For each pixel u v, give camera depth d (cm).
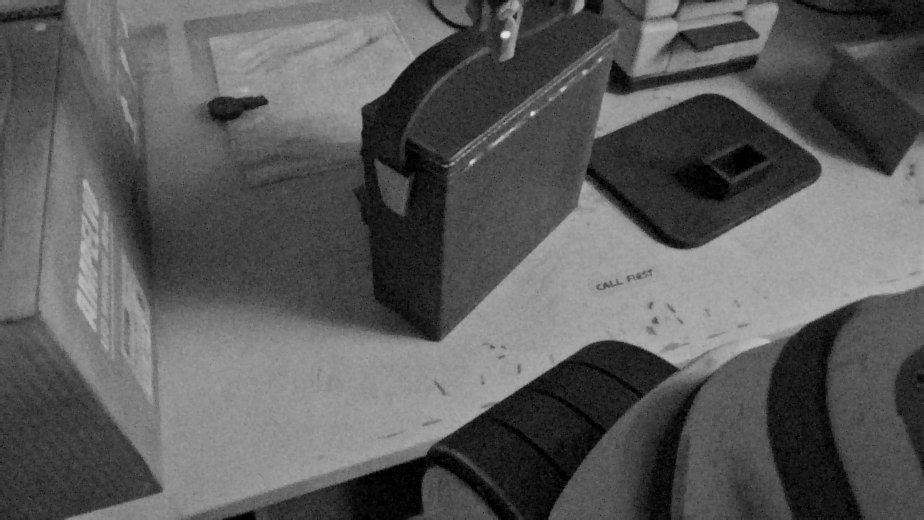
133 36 91.5
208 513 50.8
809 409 13.4
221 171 74.6
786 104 87.4
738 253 69.7
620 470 17.9
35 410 39.4
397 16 97.6
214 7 97.9
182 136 78.3
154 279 64.4
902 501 11.7
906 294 13.5
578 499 19.8
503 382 58.6
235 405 56.1
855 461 12.6
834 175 78.5
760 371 15.8
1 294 34.2
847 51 81.6
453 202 48.9
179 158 75.8
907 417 11.6
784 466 13.9
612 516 18.0
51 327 35.4
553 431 25.2
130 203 61.6
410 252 54.7
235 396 56.6
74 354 37.9
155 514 50.0
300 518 121.7
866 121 80.1
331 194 73.0
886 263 69.7
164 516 49.9
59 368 37.5
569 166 64.6
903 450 11.7
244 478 52.1
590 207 73.3
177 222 69.4
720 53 86.5
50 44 49.2
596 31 56.6
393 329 61.8
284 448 53.8
